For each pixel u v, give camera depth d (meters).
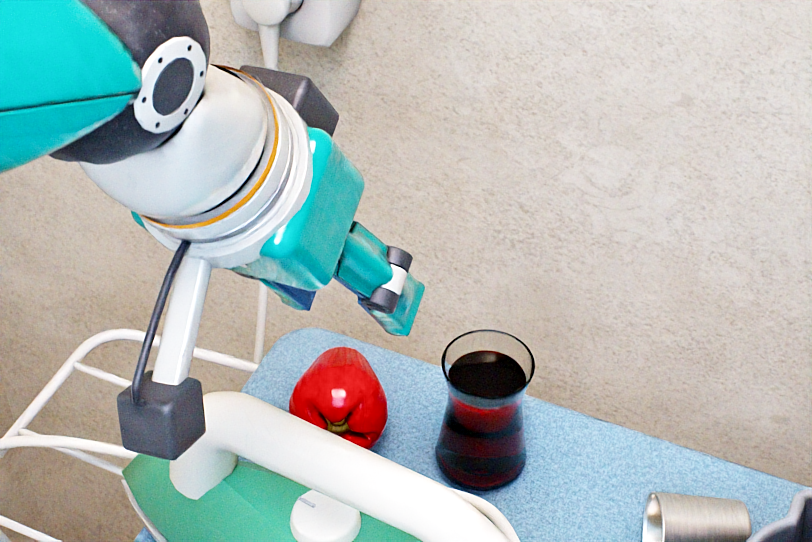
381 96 1.067
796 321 1.036
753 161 0.963
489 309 1.164
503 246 1.113
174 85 0.426
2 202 1.351
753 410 1.112
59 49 0.382
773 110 0.930
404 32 1.019
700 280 1.050
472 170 1.076
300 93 0.540
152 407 0.506
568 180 1.043
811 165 0.945
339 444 0.725
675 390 1.134
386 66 1.046
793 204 0.971
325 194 0.530
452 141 1.066
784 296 1.026
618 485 0.886
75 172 1.275
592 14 0.943
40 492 1.691
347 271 0.580
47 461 1.635
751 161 0.964
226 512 0.786
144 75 0.414
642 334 1.110
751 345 1.070
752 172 0.969
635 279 1.077
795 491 0.882
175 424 0.509
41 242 1.365
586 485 0.887
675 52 0.934
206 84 0.460
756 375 1.087
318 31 0.986
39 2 0.379
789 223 0.983
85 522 1.690
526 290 1.133
